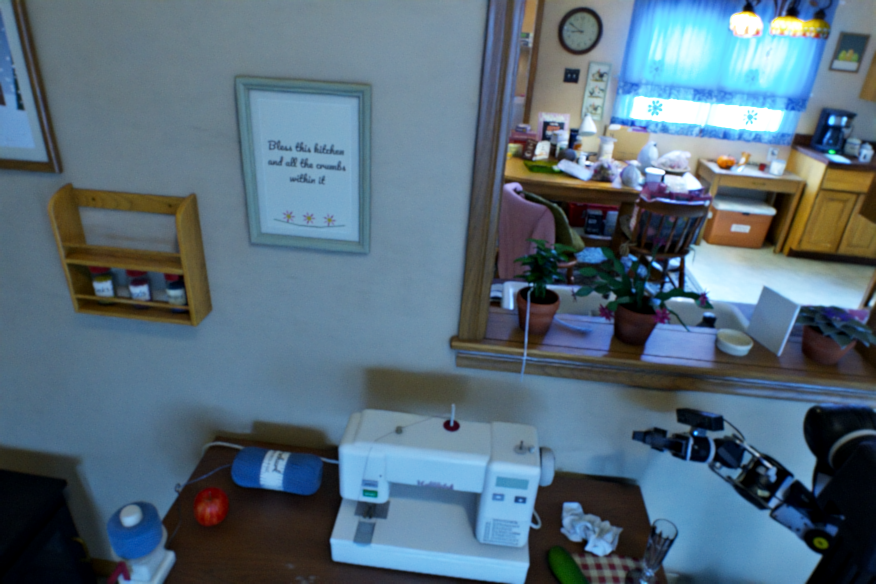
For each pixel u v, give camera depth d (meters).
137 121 1.095
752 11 3.311
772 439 1.300
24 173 1.172
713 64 4.617
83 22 1.016
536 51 4.785
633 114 4.921
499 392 1.313
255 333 1.304
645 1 4.470
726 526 1.444
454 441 1.045
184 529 1.170
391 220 1.141
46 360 1.412
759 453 1.074
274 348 1.319
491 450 1.032
